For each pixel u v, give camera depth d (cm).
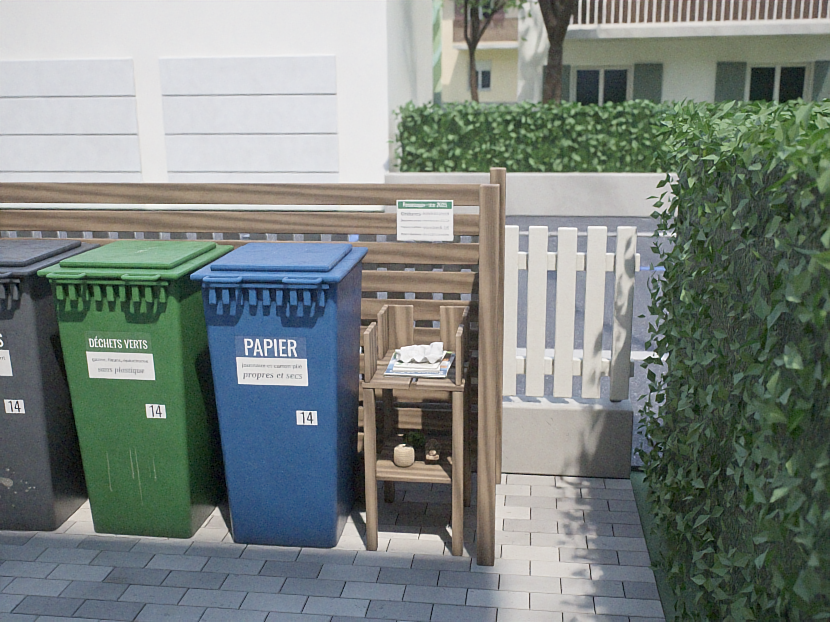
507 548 310.2
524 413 364.7
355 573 294.8
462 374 296.5
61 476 327.6
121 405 306.7
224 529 325.7
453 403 292.2
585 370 360.8
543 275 353.9
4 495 322.4
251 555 307.1
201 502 326.5
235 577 293.1
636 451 368.7
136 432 308.9
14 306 300.5
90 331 300.2
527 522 329.0
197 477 320.8
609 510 339.1
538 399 372.4
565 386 363.4
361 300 353.4
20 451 316.4
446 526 326.5
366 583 288.7
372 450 299.8
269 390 296.5
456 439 295.0
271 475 305.6
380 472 306.5
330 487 304.3
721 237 257.5
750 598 215.8
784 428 190.4
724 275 252.4
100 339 300.5
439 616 269.9
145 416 306.5
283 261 292.9
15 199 362.4
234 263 290.3
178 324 295.8
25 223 364.3
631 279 349.7
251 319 289.9
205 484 329.4
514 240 352.1
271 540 313.0
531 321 358.9
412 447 311.9
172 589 286.1
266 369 294.3
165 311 294.1
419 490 357.1
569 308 355.6
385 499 345.3
